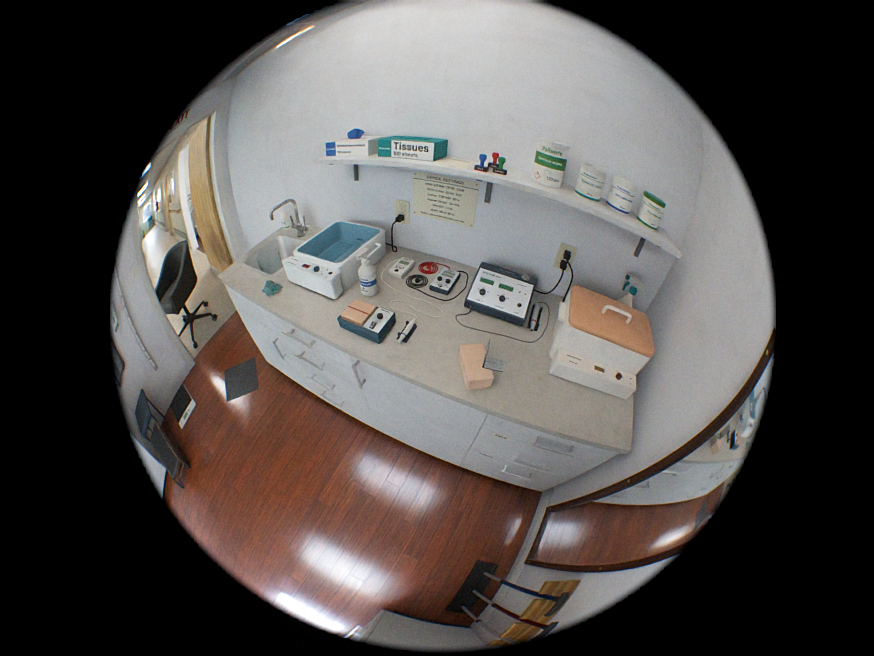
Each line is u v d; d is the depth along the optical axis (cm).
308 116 90.9
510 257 108.3
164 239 363.6
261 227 164.2
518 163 80.8
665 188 58.7
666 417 54.6
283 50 50.8
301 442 136.9
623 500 53.1
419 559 95.8
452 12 36.3
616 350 70.5
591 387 77.0
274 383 162.5
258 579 45.4
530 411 72.3
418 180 100.2
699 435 32.8
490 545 103.3
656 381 68.9
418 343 87.4
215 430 124.8
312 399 158.9
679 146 42.5
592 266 94.2
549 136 69.2
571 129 63.8
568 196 66.6
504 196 91.8
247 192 144.3
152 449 59.8
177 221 276.2
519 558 92.4
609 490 63.5
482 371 74.9
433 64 61.8
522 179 72.1
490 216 99.7
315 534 96.8
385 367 80.3
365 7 30.2
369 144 81.7
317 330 87.7
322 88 77.6
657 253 76.1
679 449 39.0
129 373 58.6
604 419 69.8
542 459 88.4
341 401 134.6
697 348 48.9
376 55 61.4
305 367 124.8
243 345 181.0
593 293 82.5
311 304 96.4
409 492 125.1
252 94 79.5
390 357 82.7
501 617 48.0
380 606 65.2
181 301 138.9
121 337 47.9
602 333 69.7
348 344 84.8
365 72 69.1
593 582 30.9
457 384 77.7
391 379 88.7
